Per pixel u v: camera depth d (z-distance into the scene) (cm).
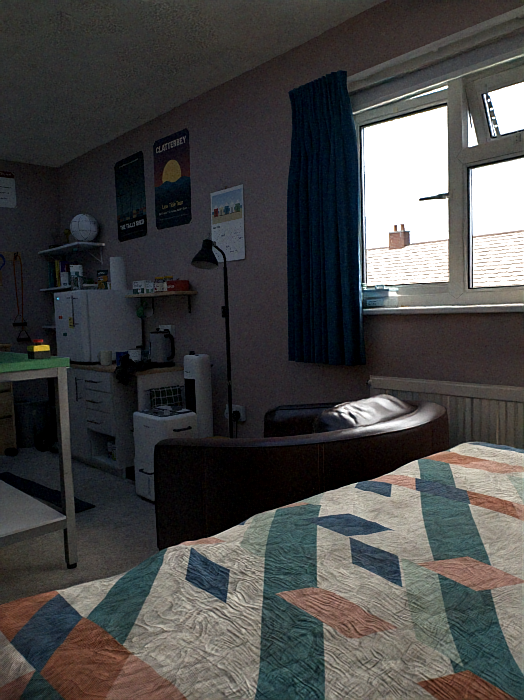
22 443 456.6
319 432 178.4
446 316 233.2
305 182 273.2
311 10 249.5
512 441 208.2
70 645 65.8
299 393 299.2
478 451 145.9
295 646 65.2
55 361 226.6
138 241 407.1
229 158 326.5
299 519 105.0
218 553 91.1
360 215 277.9
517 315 211.7
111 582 83.3
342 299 256.8
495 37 208.3
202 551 91.7
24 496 259.9
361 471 162.9
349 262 256.1
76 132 405.2
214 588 79.4
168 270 381.5
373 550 90.5
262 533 98.4
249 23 259.3
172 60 294.5
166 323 388.1
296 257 279.0
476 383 225.7
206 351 356.8
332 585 79.7
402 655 62.6
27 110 358.8
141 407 334.1
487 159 226.2
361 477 163.0
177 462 198.9
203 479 186.6
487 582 78.6
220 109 329.1
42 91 329.4
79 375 386.6
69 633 68.4
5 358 238.8
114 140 421.7
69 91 331.0
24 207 481.0
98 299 383.6
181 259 369.4
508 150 219.5
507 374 216.2
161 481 211.0
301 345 284.5
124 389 360.8
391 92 246.2
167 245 380.1
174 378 349.1
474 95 233.3
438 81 229.1
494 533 95.5
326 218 261.9
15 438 440.0
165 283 365.9
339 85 251.1
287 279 287.6
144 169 394.2
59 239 502.6
